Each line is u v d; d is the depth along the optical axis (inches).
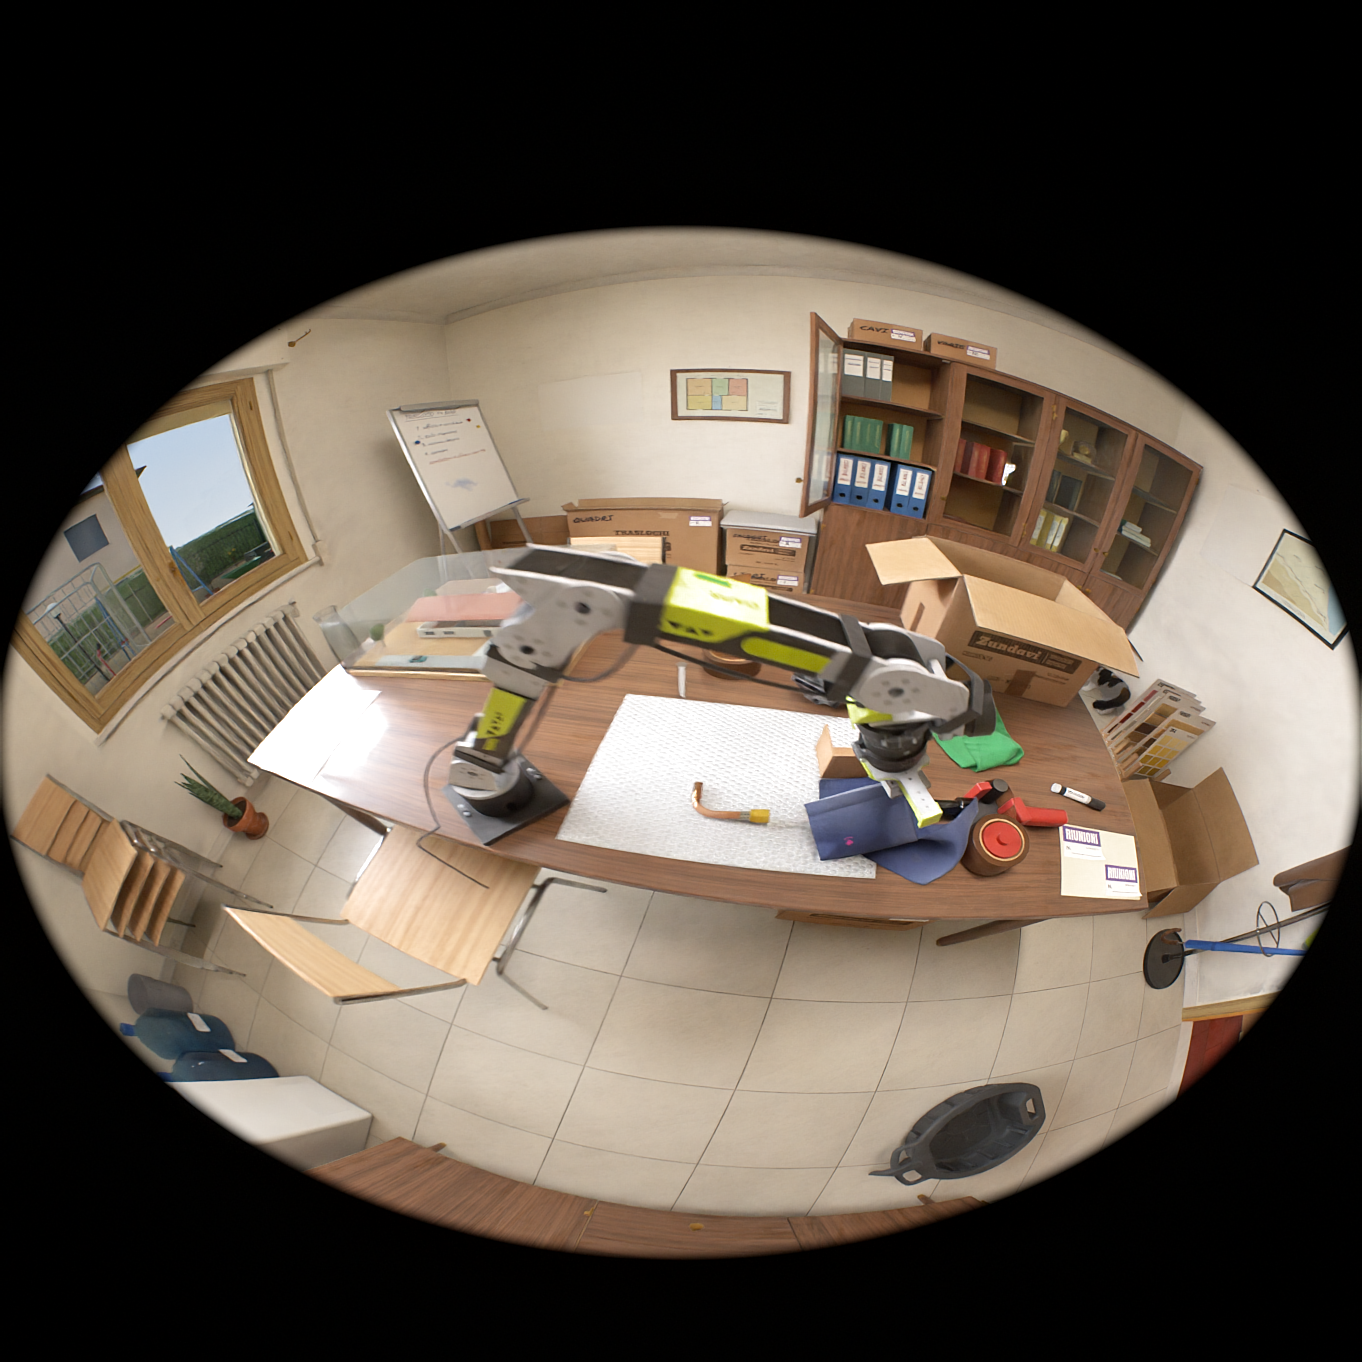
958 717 11.67
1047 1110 14.98
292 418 26.30
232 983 28.26
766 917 45.30
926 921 36.69
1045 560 58.66
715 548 83.45
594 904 46.76
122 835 19.86
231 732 48.82
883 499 62.13
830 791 24.06
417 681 32.51
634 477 79.84
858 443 52.04
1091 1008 26.67
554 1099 26.39
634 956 41.94
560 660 12.19
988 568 30.45
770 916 45.37
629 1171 17.54
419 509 74.36
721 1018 35.89
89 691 18.01
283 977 32.39
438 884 31.14
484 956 26.73
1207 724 37.71
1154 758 49.03
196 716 40.37
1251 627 24.14
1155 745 46.75
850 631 11.28
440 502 60.71
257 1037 22.39
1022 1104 15.49
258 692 51.51
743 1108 25.90
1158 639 53.28
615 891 48.07
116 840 19.05
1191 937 27.26
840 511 66.06
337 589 64.38
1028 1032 27.28
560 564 10.28
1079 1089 15.83
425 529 80.22
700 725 28.03
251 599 44.14
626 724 28.17
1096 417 22.65
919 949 40.26
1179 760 46.96
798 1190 13.54
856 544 72.06
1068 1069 19.76
